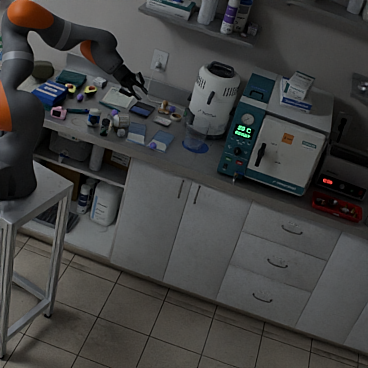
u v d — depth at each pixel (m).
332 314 3.456
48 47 3.717
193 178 3.179
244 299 3.544
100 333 3.332
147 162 3.193
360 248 3.196
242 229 3.305
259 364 3.430
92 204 3.827
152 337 3.405
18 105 2.471
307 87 3.103
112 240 3.573
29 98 2.505
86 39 2.728
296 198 3.187
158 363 3.265
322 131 3.002
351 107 3.473
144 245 3.512
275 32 3.359
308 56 3.384
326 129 3.012
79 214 3.893
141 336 3.389
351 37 3.273
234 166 3.141
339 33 3.277
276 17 3.315
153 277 3.616
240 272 3.452
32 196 2.709
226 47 3.468
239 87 3.572
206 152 3.332
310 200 3.205
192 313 3.628
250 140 3.047
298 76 3.192
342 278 3.317
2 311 2.823
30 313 3.137
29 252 3.693
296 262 3.333
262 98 3.092
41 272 3.586
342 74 3.389
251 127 3.011
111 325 3.398
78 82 3.534
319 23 3.276
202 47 3.500
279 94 3.207
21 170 2.636
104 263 3.771
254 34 3.298
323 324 3.507
